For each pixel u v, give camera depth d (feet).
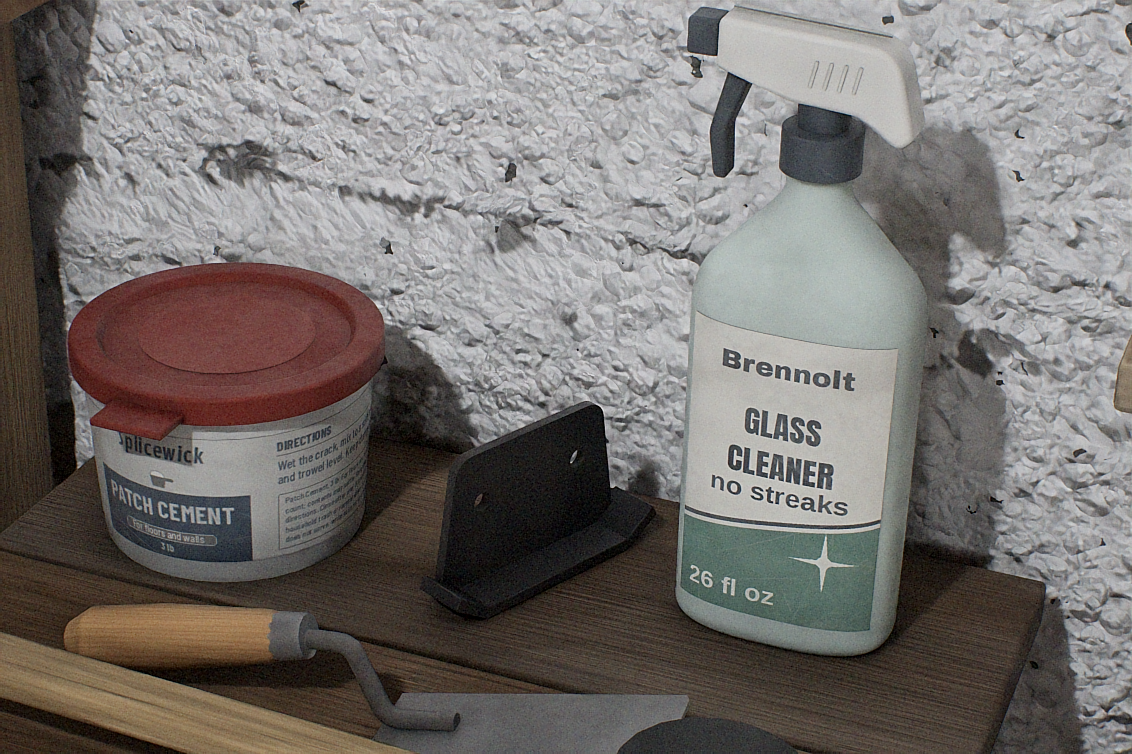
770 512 3.251
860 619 3.298
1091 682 3.667
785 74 3.023
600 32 3.527
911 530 3.682
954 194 3.422
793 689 3.270
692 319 3.215
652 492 3.837
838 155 3.039
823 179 3.052
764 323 3.129
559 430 3.480
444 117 3.686
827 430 3.164
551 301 3.739
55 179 4.038
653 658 3.331
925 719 3.214
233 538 3.440
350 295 3.615
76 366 3.408
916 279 3.142
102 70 3.896
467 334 3.837
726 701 3.241
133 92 3.889
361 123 3.760
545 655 3.331
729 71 3.053
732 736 2.890
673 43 3.486
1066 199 3.366
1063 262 3.401
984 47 3.309
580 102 3.595
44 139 4.014
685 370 3.704
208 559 3.458
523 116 3.637
